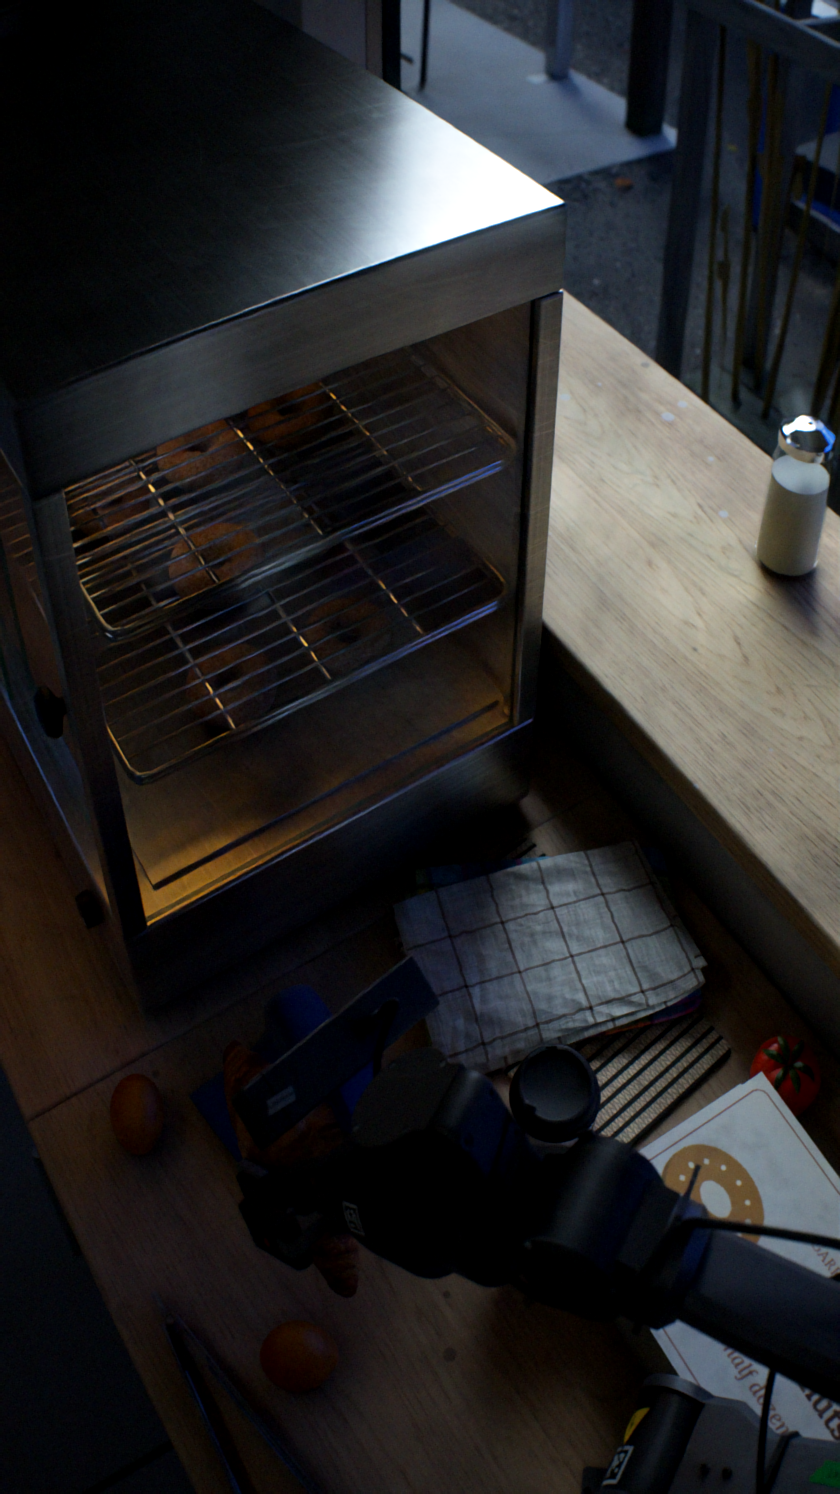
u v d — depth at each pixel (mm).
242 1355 921
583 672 1176
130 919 1011
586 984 1093
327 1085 708
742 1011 1105
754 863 1045
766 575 1252
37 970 1127
